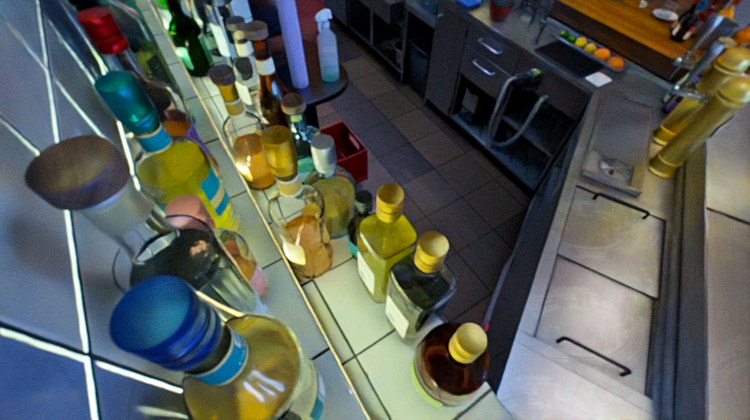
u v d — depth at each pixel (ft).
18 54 0.922
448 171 8.125
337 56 10.865
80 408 0.521
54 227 0.689
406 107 9.477
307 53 5.786
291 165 1.338
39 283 0.568
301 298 1.562
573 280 3.503
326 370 1.389
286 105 1.813
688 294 3.181
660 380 2.926
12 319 0.479
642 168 4.270
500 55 6.552
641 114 5.024
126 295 0.474
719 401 2.488
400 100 9.651
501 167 8.191
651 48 5.422
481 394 1.675
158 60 1.826
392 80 10.199
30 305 0.525
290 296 1.566
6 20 0.954
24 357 0.468
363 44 11.332
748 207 3.561
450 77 8.033
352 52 11.027
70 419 0.493
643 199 4.095
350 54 10.955
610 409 2.787
